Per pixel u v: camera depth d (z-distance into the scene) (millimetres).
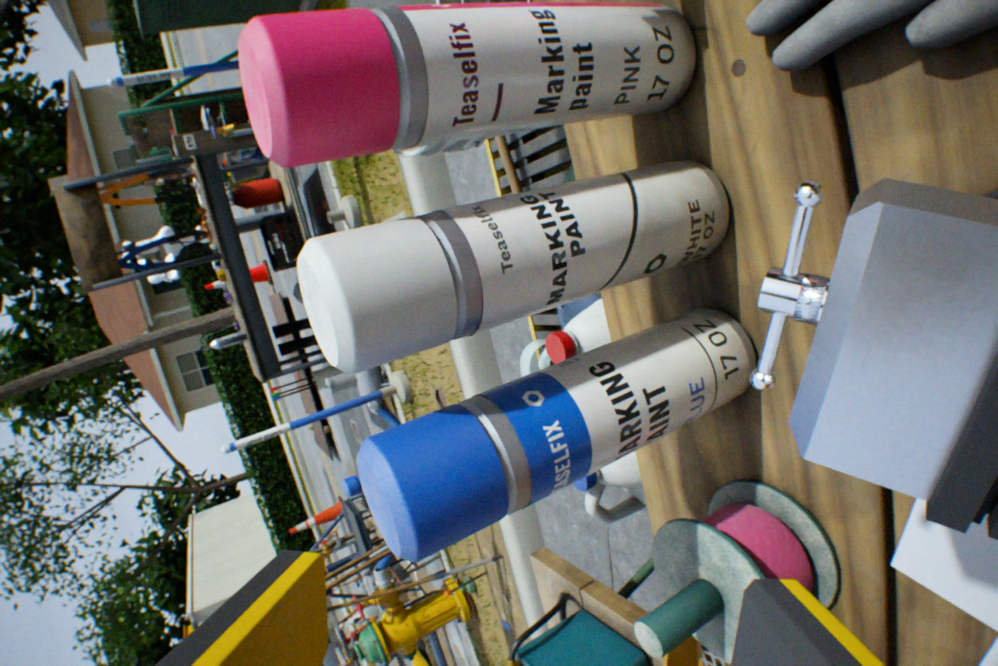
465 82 256
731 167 333
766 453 376
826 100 273
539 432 282
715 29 311
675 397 322
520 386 301
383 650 3312
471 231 263
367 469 268
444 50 247
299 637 85
